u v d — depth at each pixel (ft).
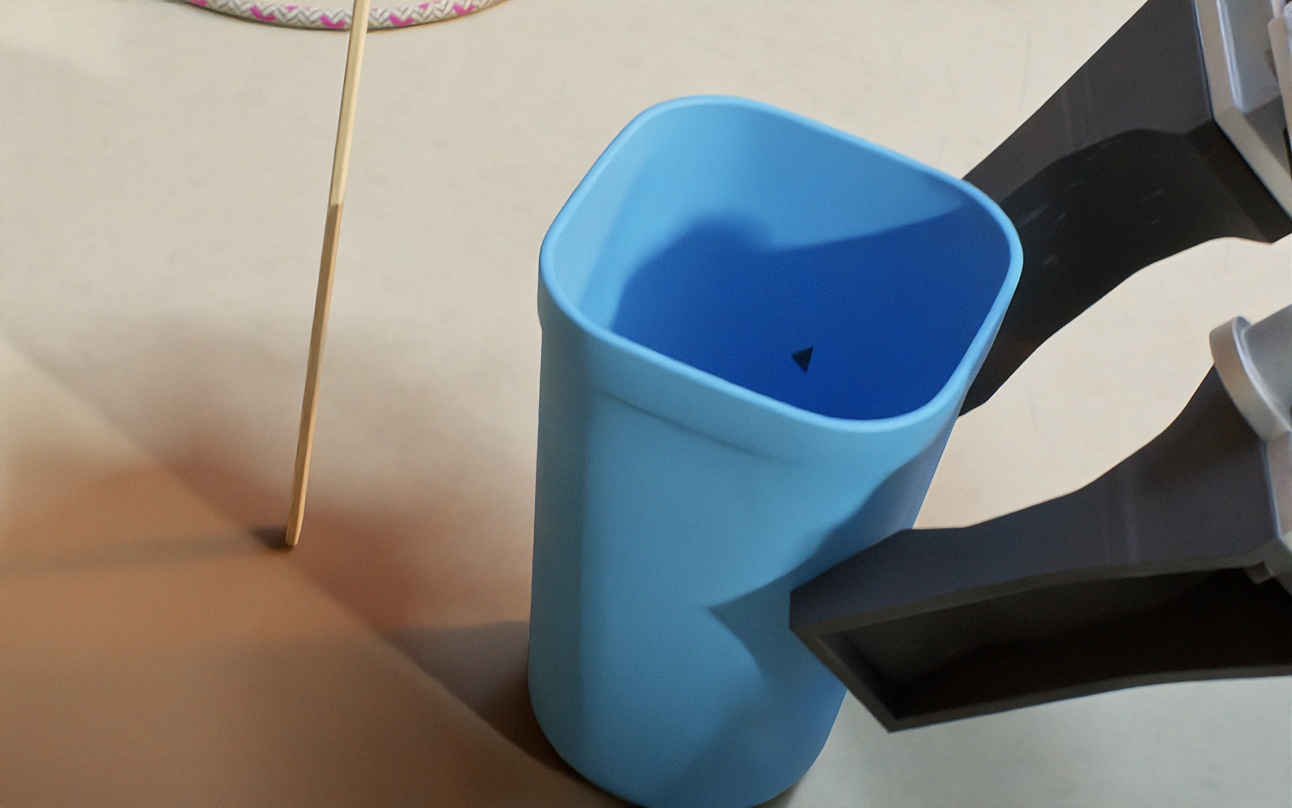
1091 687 1.657
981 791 1.932
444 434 2.070
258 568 1.971
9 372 2.053
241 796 1.852
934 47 2.415
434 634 1.955
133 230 2.158
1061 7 2.473
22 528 1.966
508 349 2.131
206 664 1.914
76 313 2.097
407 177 2.232
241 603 1.950
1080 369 2.197
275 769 1.868
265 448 2.040
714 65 2.363
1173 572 1.556
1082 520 1.610
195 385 2.068
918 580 1.661
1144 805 1.942
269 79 2.283
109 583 1.946
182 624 1.932
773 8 2.420
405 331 2.129
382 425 2.068
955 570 1.647
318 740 1.887
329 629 1.946
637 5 2.399
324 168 2.227
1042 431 2.150
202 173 2.206
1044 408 2.166
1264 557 1.520
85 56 2.272
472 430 2.076
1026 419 2.156
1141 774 1.958
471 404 2.092
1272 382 1.554
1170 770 1.964
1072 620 1.683
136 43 2.289
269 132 2.244
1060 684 1.668
